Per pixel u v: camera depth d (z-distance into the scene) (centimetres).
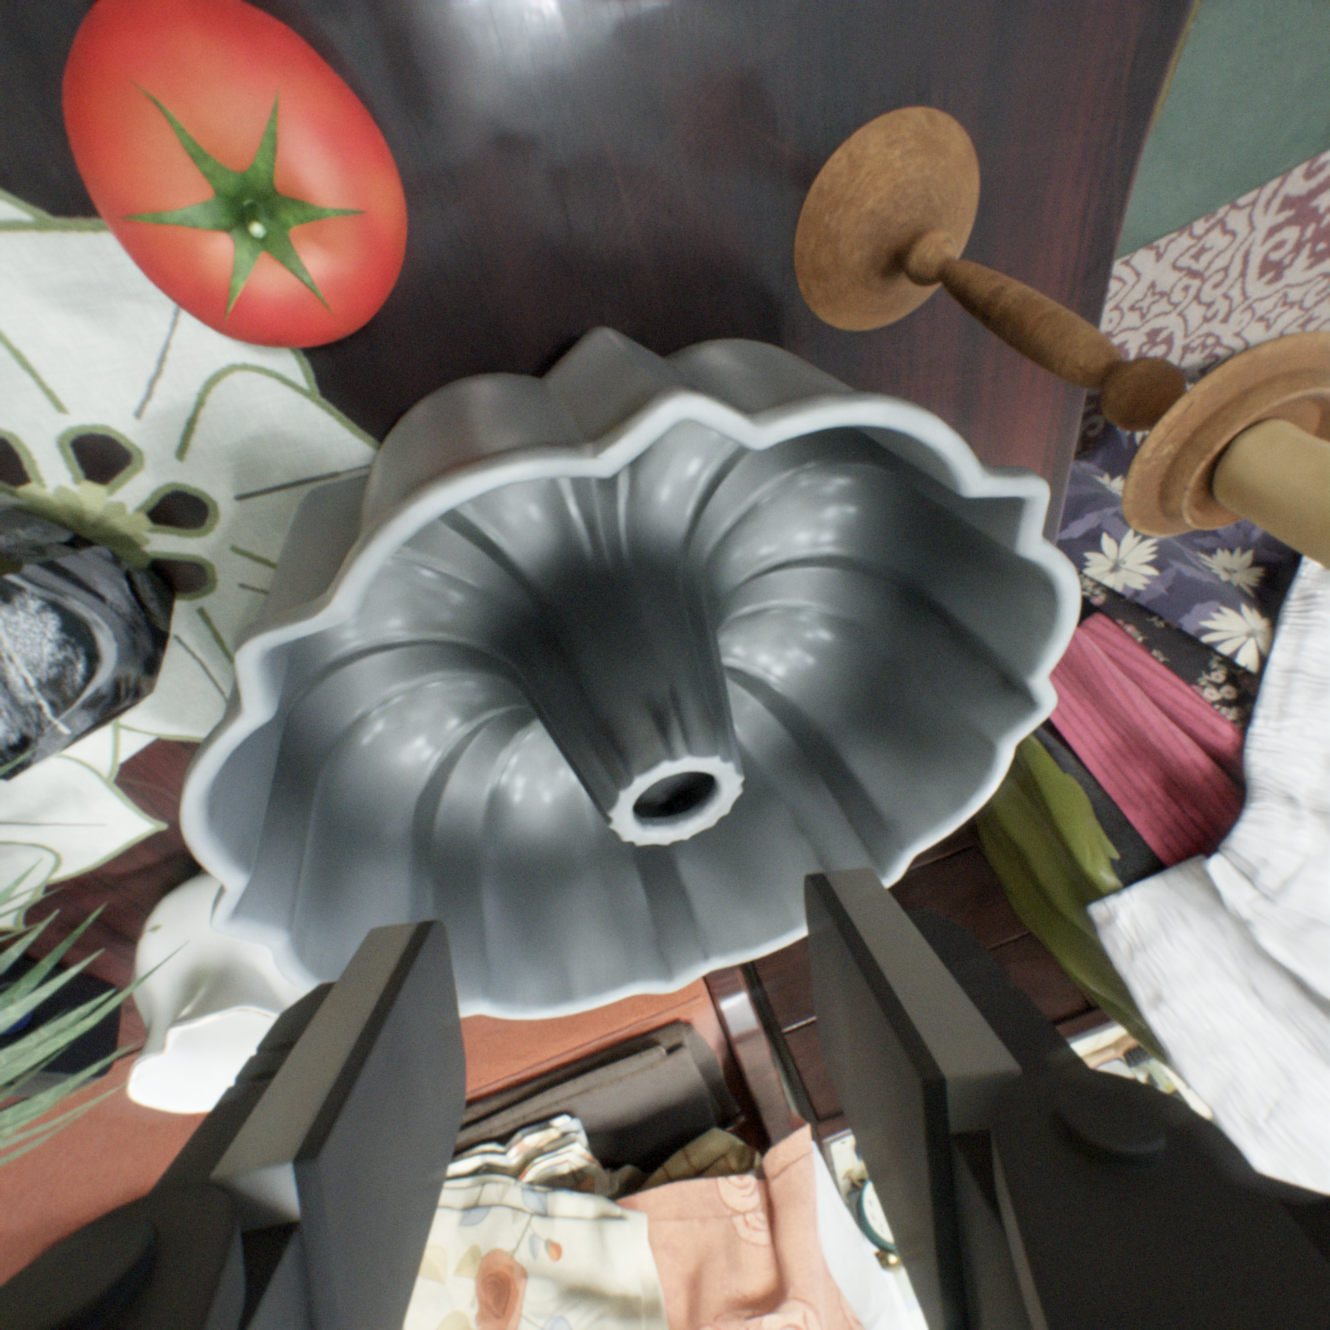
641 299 24.9
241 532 25.9
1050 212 27.1
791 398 18.7
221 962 29.8
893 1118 6.5
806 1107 133.0
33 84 18.7
